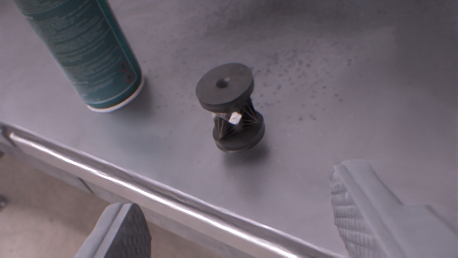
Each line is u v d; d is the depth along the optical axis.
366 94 0.285
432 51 0.287
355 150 0.263
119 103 0.363
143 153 0.325
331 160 0.264
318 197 0.253
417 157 0.246
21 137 0.422
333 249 0.231
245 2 0.393
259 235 0.273
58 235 1.622
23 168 1.926
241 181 0.278
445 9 0.304
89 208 1.650
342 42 0.321
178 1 0.434
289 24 0.354
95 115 0.371
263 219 0.256
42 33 0.311
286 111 0.300
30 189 1.828
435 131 0.252
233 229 0.282
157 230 1.481
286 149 0.281
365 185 0.116
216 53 0.365
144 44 0.410
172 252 1.408
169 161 0.311
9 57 0.484
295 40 0.340
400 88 0.278
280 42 0.345
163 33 0.410
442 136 0.248
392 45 0.302
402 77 0.283
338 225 0.140
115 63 0.338
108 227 0.129
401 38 0.303
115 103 0.361
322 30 0.336
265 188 0.269
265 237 0.270
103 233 0.126
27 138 0.418
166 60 0.383
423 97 0.268
